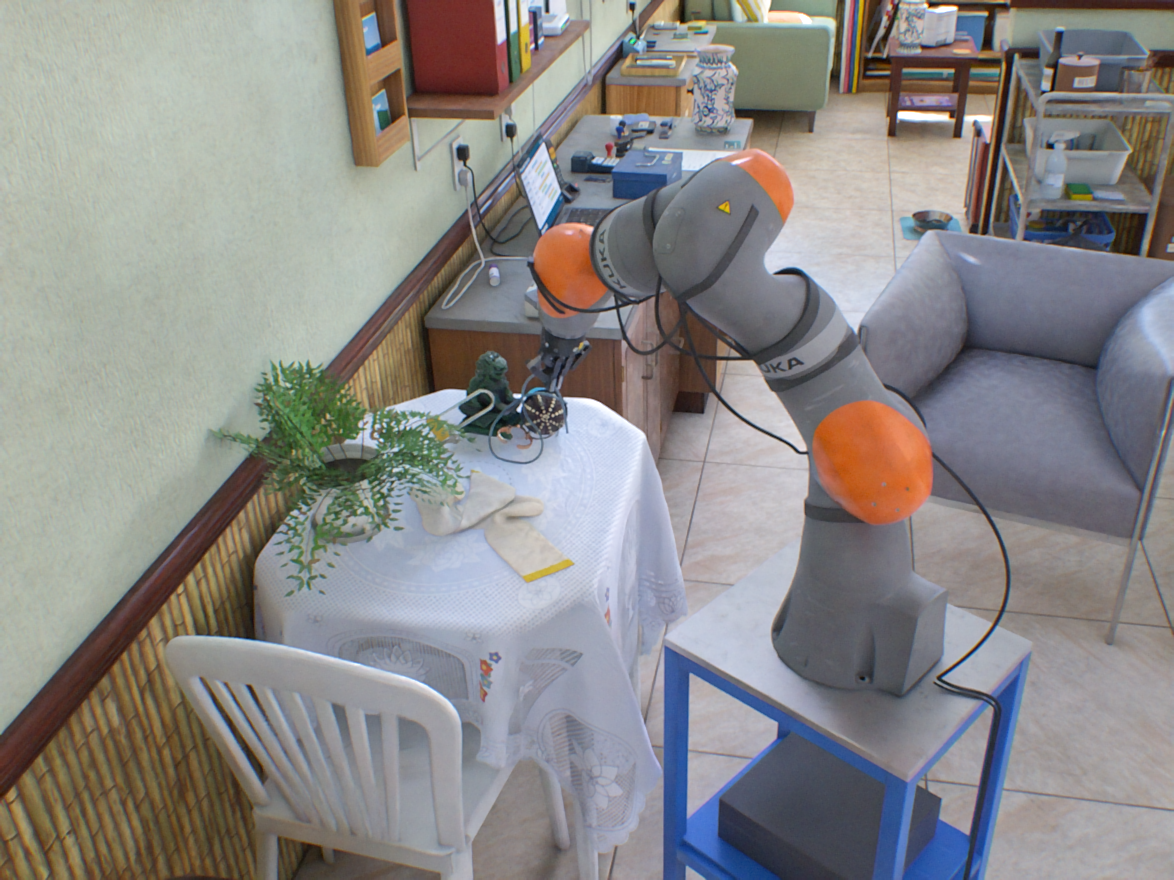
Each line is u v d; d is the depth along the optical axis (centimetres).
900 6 625.9
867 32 758.6
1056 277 299.7
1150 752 247.5
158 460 167.7
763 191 146.7
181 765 179.8
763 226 146.8
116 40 150.5
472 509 202.9
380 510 180.7
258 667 153.0
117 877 164.8
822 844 197.6
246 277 189.1
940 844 209.5
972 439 273.8
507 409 220.5
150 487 166.2
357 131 224.7
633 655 233.1
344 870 225.8
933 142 643.2
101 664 154.1
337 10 213.7
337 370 222.8
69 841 153.0
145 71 157.3
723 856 208.3
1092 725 254.8
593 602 183.8
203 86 171.9
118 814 163.8
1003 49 454.0
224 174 179.8
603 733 192.9
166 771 175.6
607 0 458.0
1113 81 402.5
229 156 180.8
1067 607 290.2
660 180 330.8
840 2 758.1
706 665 184.9
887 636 174.8
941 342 290.1
